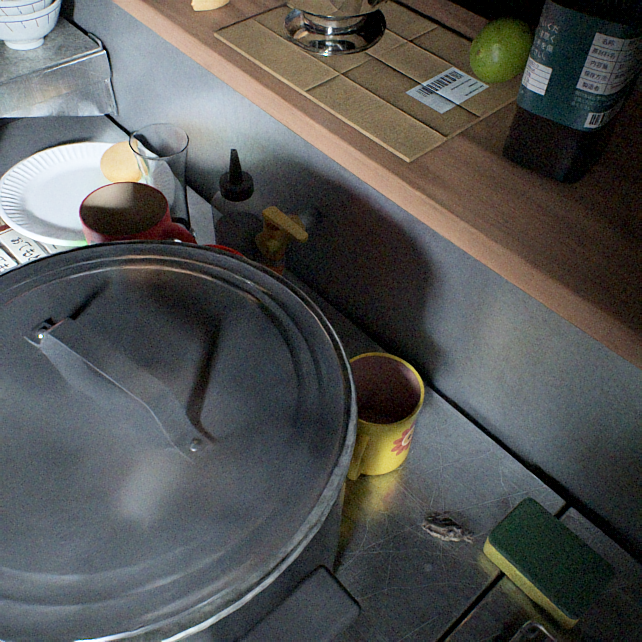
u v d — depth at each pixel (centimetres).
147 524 40.0
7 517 40.0
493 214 63.2
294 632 42.8
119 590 38.2
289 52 79.0
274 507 41.5
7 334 48.3
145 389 41.8
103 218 85.2
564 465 71.8
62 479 41.2
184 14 84.0
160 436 43.2
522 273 59.7
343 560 67.6
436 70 77.7
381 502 71.5
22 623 37.4
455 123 71.4
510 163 68.1
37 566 38.6
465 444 76.4
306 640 42.5
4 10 92.1
